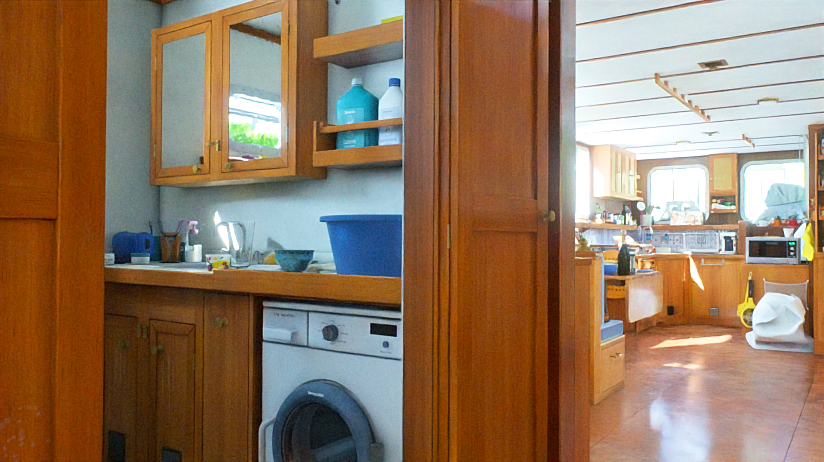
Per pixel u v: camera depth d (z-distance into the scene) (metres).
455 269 1.365
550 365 1.798
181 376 1.973
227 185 2.588
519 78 1.568
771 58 3.774
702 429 3.300
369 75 2.184
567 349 1.831
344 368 1.616
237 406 1.822
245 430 1.801
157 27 2.835
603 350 3.903
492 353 1.475
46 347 0.678
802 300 5.979
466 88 1.388
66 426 0.688
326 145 2.131
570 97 1.855
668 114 5.475
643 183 8.542
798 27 3.207
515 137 1.553
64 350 0.686
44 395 0.676
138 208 2.758
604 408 3.699
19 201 0.646
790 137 6.658
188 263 2.520
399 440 1.518
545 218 1.634
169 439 2.002
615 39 3.432
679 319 7.435
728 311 7.260
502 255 1.508
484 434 1.449
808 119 5.664
